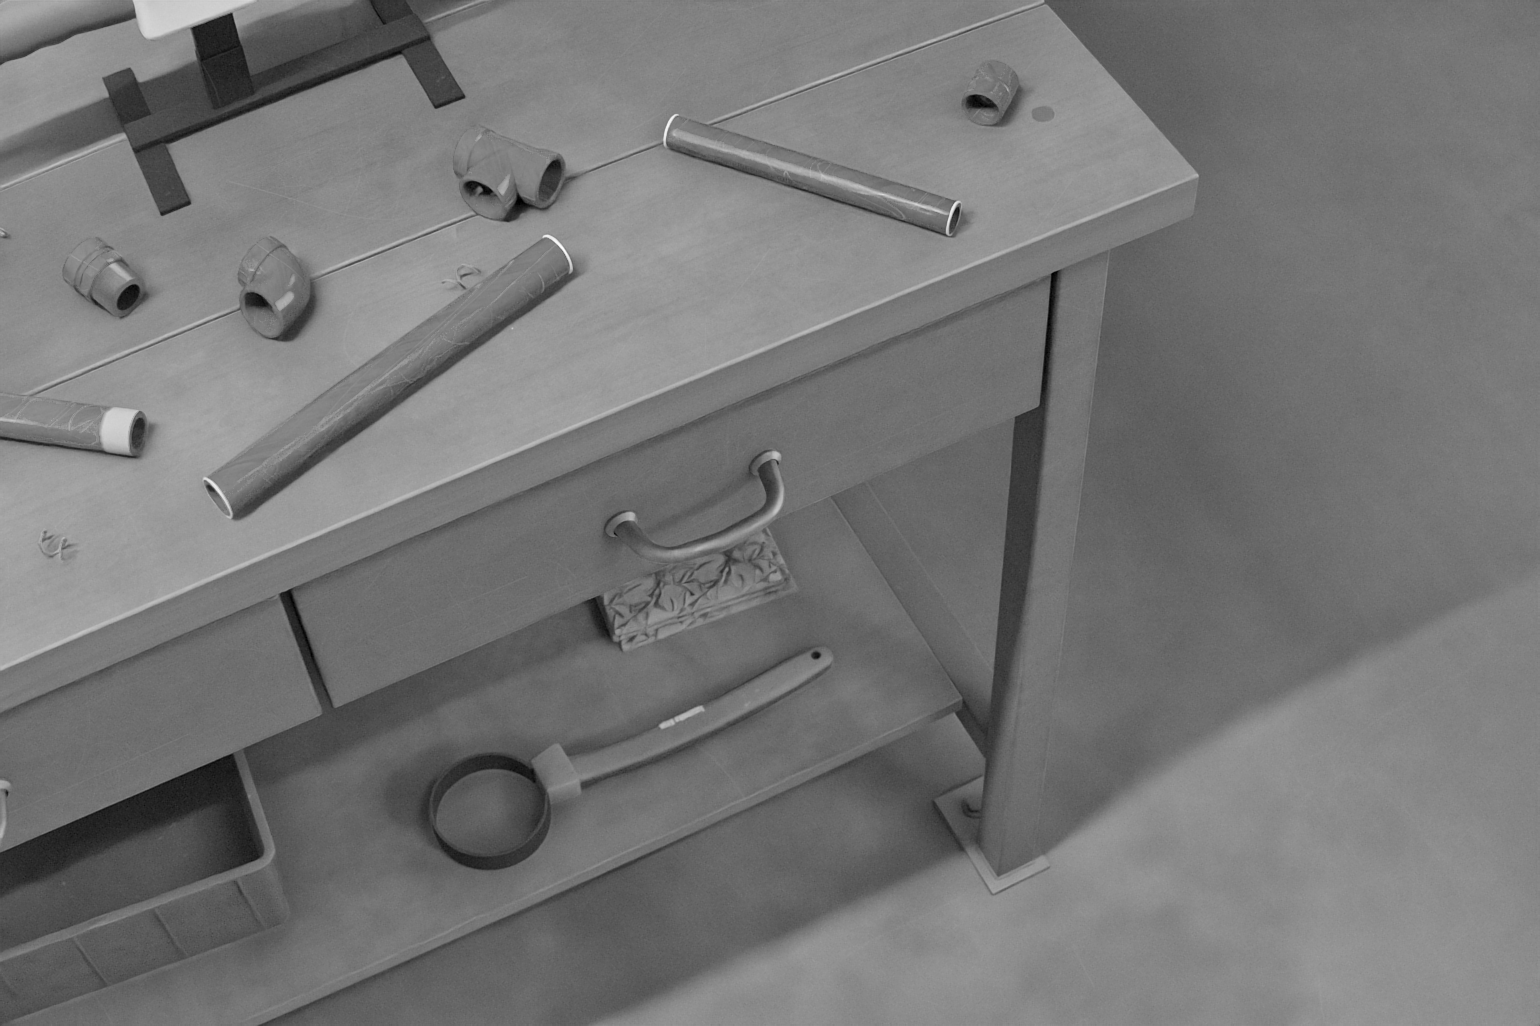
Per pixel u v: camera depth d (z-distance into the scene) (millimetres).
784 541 1991
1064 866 2034
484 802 1848
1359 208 2500
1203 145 2564
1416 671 2139
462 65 1398
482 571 1333
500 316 1256
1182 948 1980
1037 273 1318
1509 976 1945
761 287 1278
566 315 1271
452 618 1354
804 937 2002
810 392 1355
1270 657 2156
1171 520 2255
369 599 1302
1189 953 1977
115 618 1161
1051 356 1445
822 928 2007
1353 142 2562
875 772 2099
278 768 1872
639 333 1261
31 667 1154
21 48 1252
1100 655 2165
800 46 1396
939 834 2058
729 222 1309
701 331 1261
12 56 1255
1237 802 2065
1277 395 2345
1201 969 1967
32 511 1204
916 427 1435
